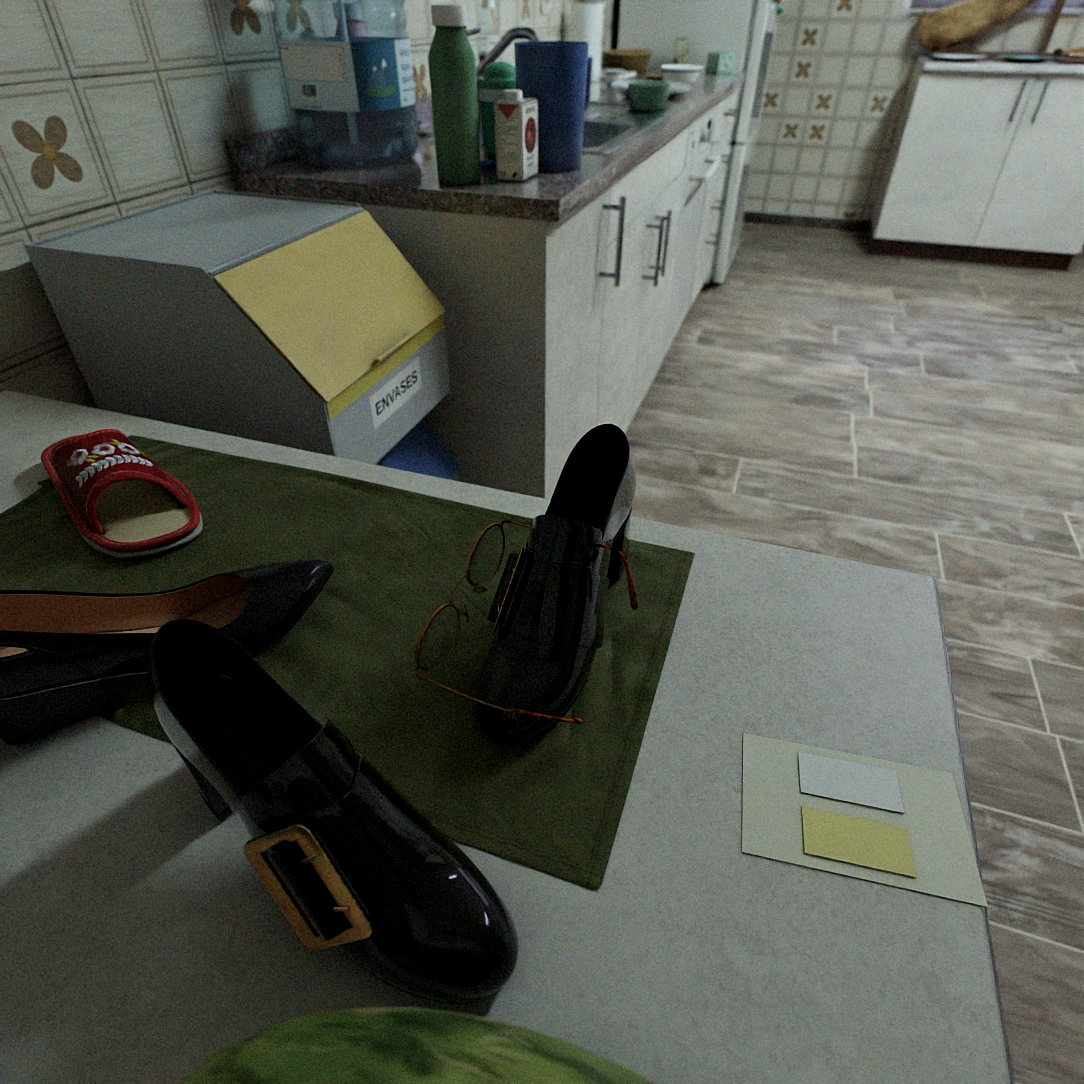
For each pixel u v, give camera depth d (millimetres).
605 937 362
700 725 468
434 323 1097
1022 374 2684
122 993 341
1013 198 3542
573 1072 211
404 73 1201
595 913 371
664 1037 327
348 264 982
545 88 1127
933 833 407
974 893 380
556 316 1213
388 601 561
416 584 578
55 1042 326
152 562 600
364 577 585
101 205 989
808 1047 324
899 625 544
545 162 1197
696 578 587
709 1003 338
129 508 642
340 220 1013
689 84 2147
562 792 427
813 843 401
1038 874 1147
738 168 3103
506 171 1136
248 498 678
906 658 516
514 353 1219
